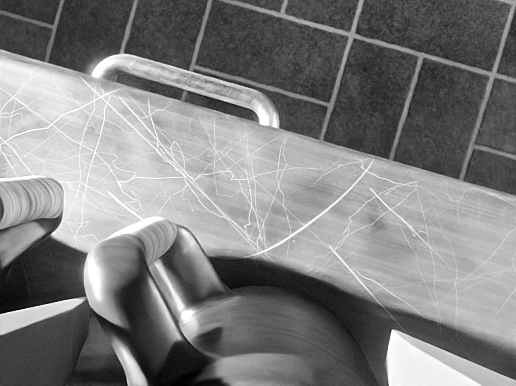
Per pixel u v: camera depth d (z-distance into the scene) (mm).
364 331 228
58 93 228
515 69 1081
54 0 1108
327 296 228
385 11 1085
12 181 168
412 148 1094
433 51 1085
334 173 226
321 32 1091
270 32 1095
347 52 1091
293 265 228
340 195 226
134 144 228
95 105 228
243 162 227
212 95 334
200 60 1102
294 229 227
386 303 227
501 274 225
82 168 229
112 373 232
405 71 1089
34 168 230
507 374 227
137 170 229
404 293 227
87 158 229
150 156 228
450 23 1082
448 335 227
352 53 1091
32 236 202
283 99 1099
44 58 1113
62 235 231
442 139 1091
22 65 229
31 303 232
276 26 1094
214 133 227
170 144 228
